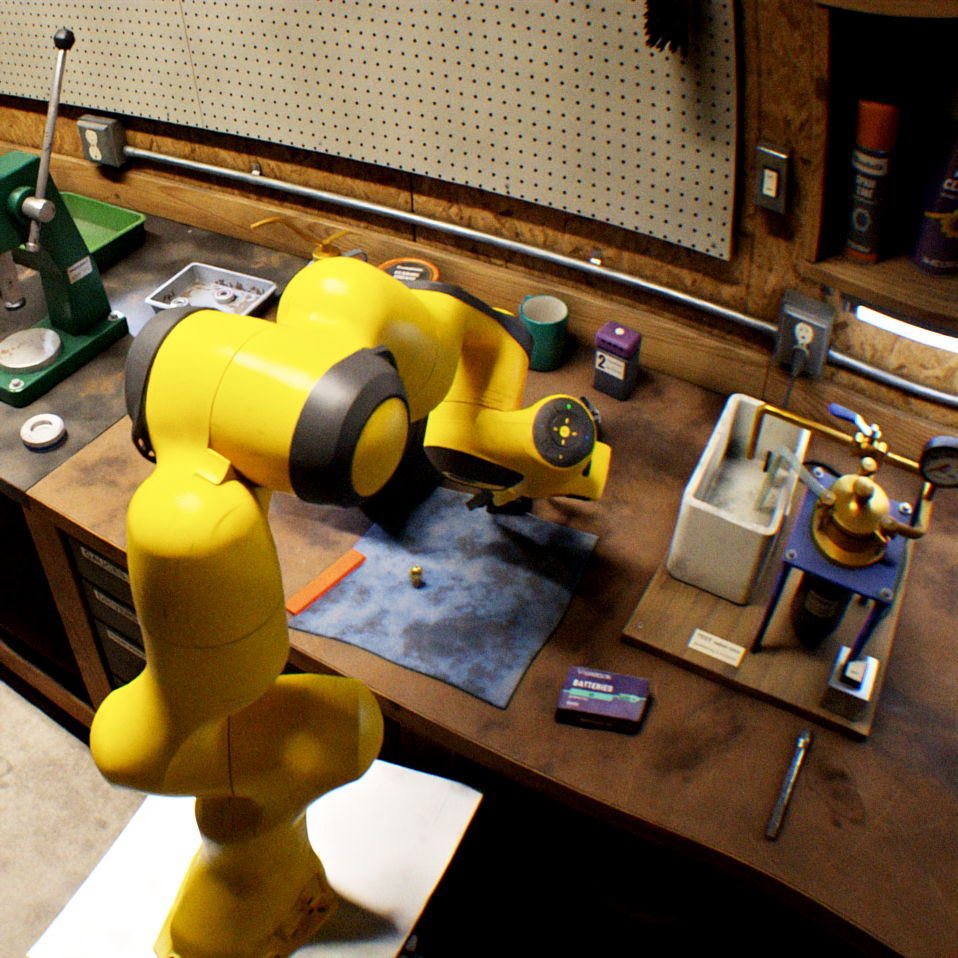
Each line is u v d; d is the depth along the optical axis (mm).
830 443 1166
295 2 1596
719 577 1007
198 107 1905
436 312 814
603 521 1213
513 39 1328
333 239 1684
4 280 1677
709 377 1343
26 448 1617
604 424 1362
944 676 807
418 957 1354
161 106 1980
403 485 1304
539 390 1461
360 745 774
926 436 1012
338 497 641
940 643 838
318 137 1724
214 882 933
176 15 1812
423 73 1486
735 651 943
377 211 1725
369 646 1151
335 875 1009
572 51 1261
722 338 1313
